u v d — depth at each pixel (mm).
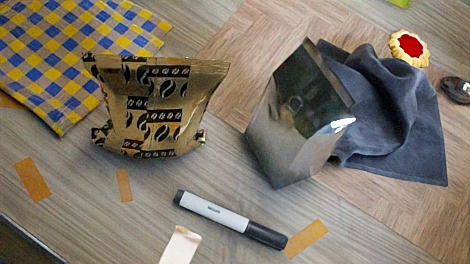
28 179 589
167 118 562
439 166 715
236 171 651
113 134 588
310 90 542
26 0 706
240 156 662
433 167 712
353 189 672
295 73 552
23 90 628
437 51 829
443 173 711
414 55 797
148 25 728
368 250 636
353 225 649
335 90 522
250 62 734
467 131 760
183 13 754
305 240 626
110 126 588
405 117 696
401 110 696
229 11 773
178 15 750
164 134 580
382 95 750
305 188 660
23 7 699
